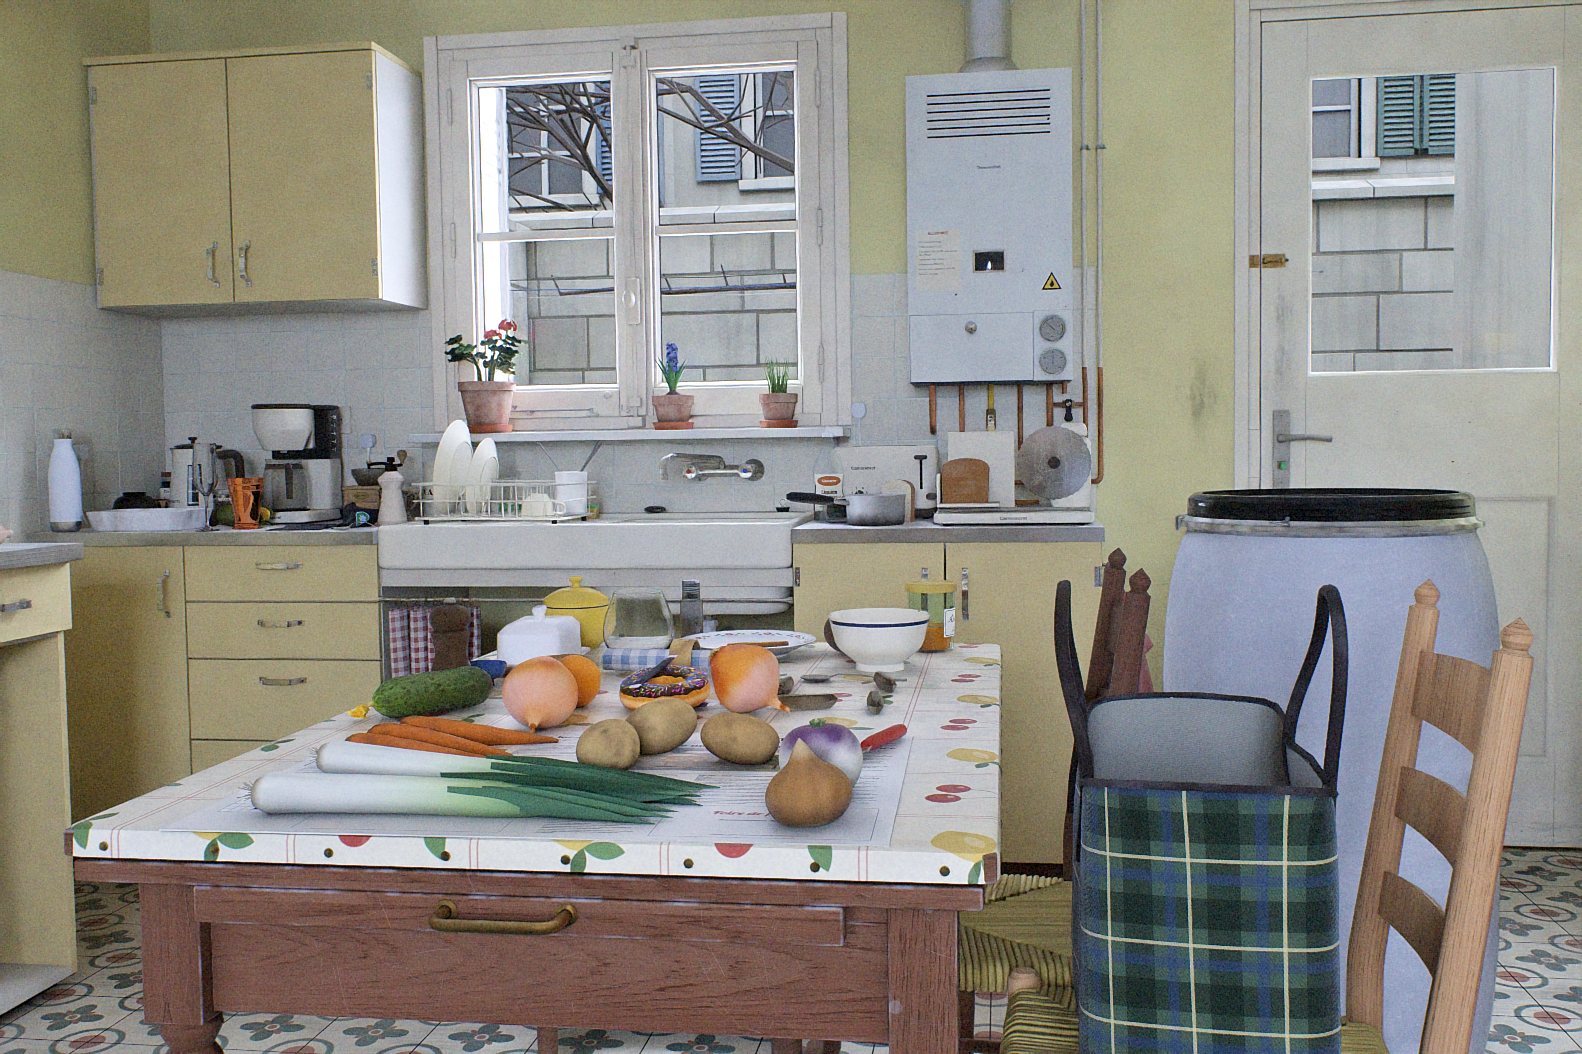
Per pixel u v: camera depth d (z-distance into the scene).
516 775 1.172
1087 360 3.689
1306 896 1.122
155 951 1.194
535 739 1.434
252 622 3.445
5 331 3.430
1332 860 1.131
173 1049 1.207
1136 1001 1.156
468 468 3.593
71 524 3.524
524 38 3.846
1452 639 2.032
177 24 4.008
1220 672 2.127
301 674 3.434
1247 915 1.128
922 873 1.041
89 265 3.746
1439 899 2.038
